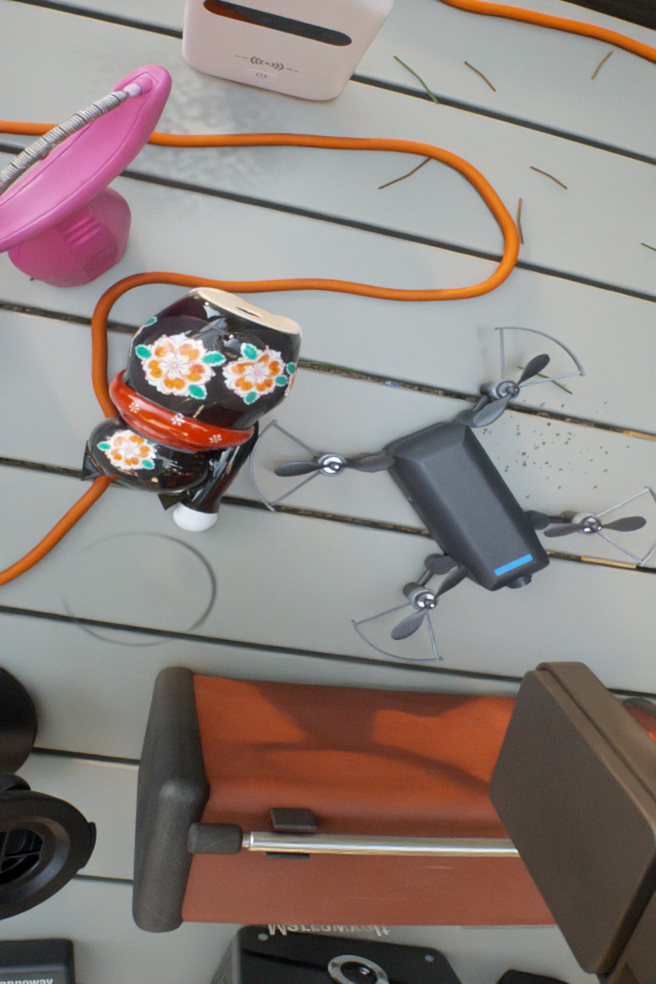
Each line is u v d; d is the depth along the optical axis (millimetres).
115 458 299
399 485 349
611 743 96
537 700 112
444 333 350
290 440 345
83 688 344
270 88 317
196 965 371
